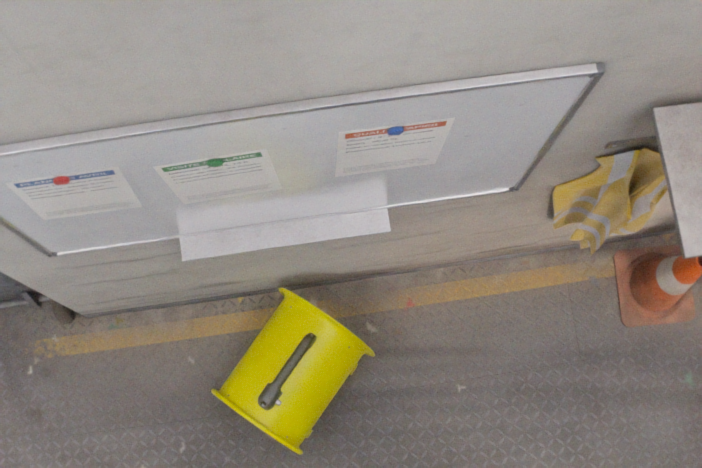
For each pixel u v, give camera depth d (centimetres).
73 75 134.0
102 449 333.2
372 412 337.3
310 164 191.5
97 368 339.1
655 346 343.2
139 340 341.3
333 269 318.6
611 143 212.2
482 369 340.8
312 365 302.4
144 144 164.4
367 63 147.1
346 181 208.2
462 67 154.5
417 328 343.6
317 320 304.5
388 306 345.1
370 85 156.7
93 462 332.2
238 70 142.2
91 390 337.4
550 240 326.9
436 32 139.1
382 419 336.8
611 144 212.7
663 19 145.4
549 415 337.7
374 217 235.9
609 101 183.1
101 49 127.2
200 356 340.5
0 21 114.2
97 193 188.4
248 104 156.8
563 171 233.2
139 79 139.5
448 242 302.1
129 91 143.3
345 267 318.2
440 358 341.5
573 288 347.2
